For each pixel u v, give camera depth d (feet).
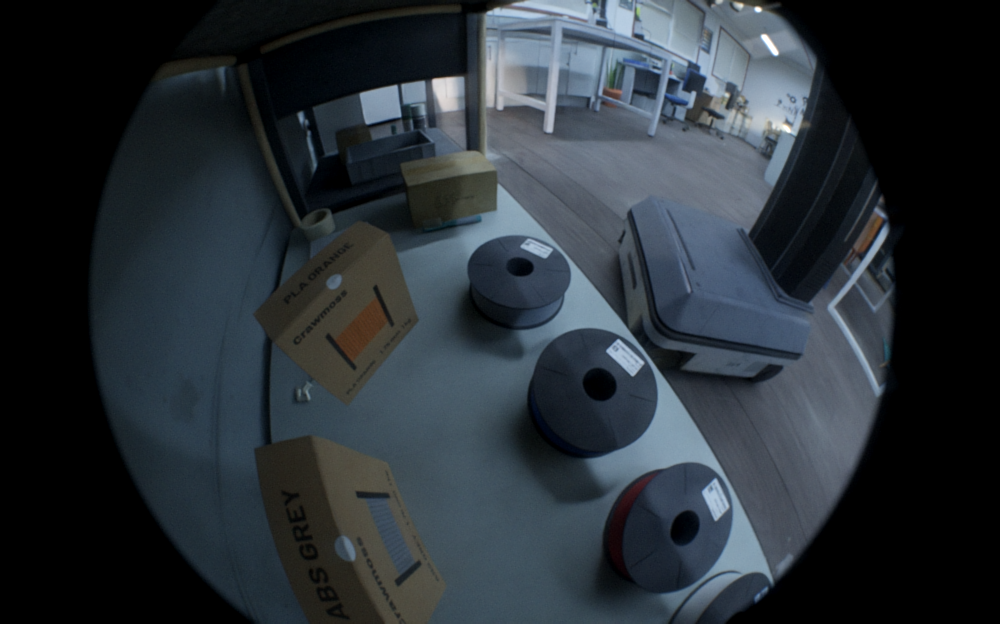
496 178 2.235
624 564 0.644
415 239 2.214
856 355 1.641
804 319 1.234
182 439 0.533
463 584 0.747
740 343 1.428
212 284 1.100
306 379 1.381
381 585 0.400
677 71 10.051
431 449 1.187
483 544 0.888
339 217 2.494
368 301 1.199
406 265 2.010
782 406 1.565
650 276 1.785
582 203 3.624
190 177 0.874
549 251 1.786
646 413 1.080
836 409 1.281
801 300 1.273
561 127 6.359
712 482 0.800
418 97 6.713
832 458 0.933
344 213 2.539
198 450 0.603
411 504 1.000
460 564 0.817
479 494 1.050
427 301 1.787
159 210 0.622
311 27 1.148
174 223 0.757
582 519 0.948
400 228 2.321
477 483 1.085
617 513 0.911
